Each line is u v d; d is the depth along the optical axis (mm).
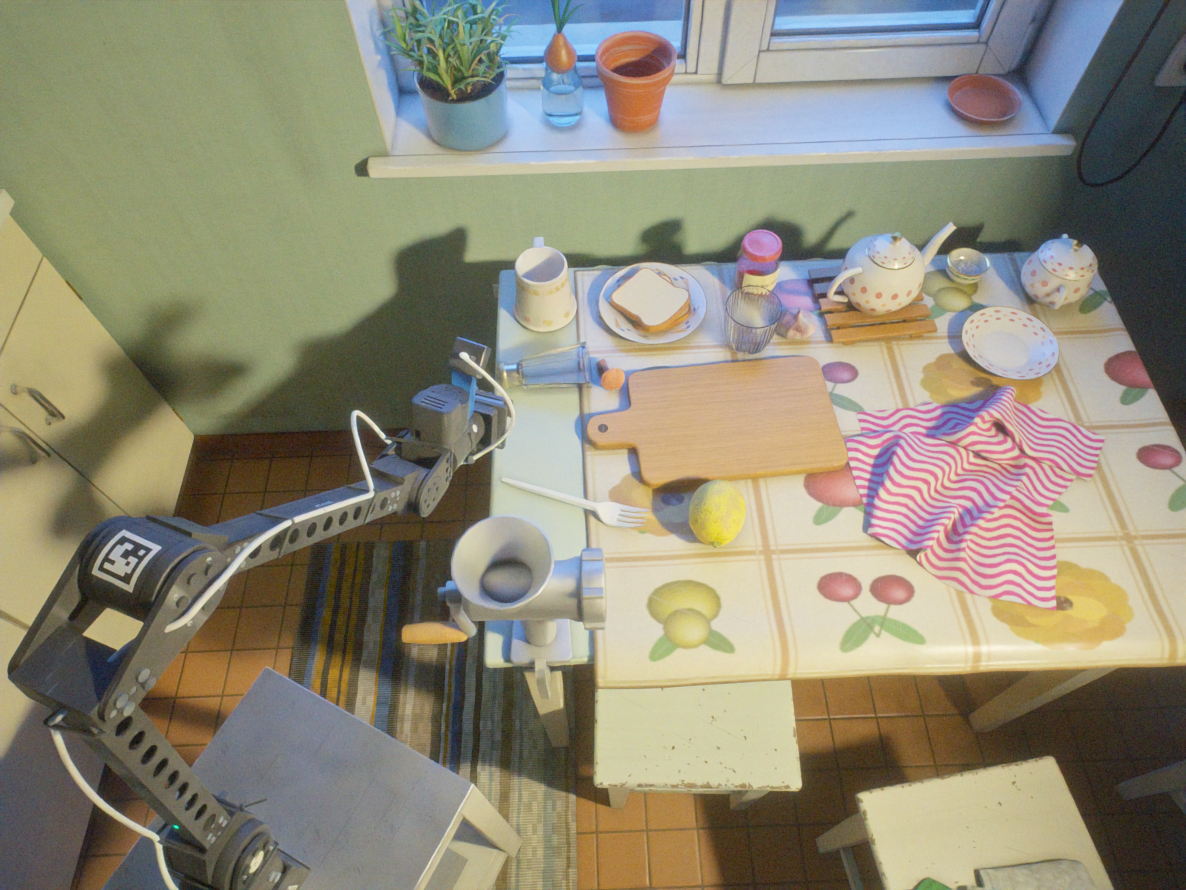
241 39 1157
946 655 1018
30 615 1391
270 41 1161
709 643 1021
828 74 1398
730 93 1408
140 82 1209
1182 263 1625
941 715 1709
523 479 1155
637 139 1347
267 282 1575
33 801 1386
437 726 1698
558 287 1234
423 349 1768
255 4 1116
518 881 1549
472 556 860
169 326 1675
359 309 1650
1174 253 1600
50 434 1457
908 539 1086
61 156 1315
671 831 1597
